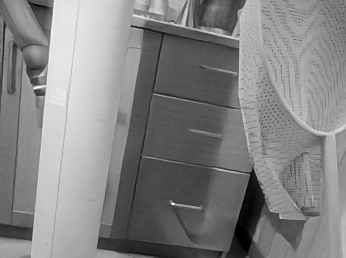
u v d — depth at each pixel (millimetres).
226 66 1231
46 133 794
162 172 1335
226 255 1633
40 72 923
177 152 1315
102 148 810
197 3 1261
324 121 505
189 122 1283
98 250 1460
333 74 497
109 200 1360
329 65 492
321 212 1187
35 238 878
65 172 797
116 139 1286
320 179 471
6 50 1154
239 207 1411
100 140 797
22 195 1322
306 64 457
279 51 424
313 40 464
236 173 1363
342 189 1102
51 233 845
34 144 1266
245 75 395
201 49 1206
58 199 817
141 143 1292
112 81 765
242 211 1805
